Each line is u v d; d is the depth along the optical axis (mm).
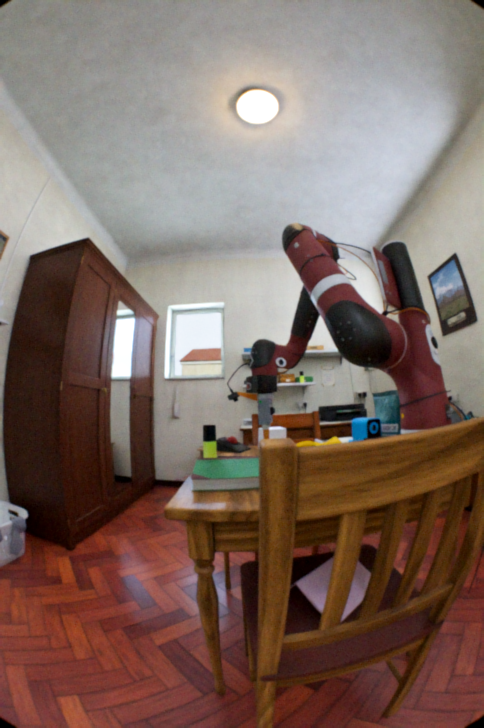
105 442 1584
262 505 195
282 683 168
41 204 1346
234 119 1270
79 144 1226
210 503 387
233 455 845
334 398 2674
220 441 958
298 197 2120
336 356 2764
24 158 978
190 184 1929
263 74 881
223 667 382
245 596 402
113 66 656
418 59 450
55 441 1101
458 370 1702
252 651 233
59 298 1268
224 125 1323
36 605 448
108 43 460
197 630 569
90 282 1458
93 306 1516
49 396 1151
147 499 2069
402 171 1560
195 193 2051
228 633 560
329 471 202
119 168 1600
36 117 802
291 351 844
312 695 229
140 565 997
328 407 2304
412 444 206
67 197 1649
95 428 1491
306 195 2084
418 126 1034
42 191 1302
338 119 1192
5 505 898
